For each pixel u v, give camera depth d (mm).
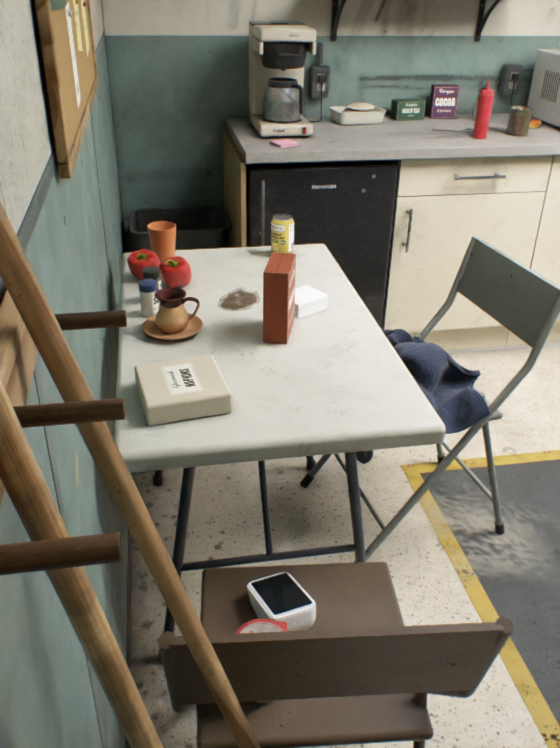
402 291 2841
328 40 2867
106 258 1925
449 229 2740
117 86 2818
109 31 2717
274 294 1518
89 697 972
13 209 705
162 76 2828
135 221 2970
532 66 3061
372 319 1696
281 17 2795
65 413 493
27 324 537
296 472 2366
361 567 1390
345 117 2829
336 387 1420
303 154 2457
